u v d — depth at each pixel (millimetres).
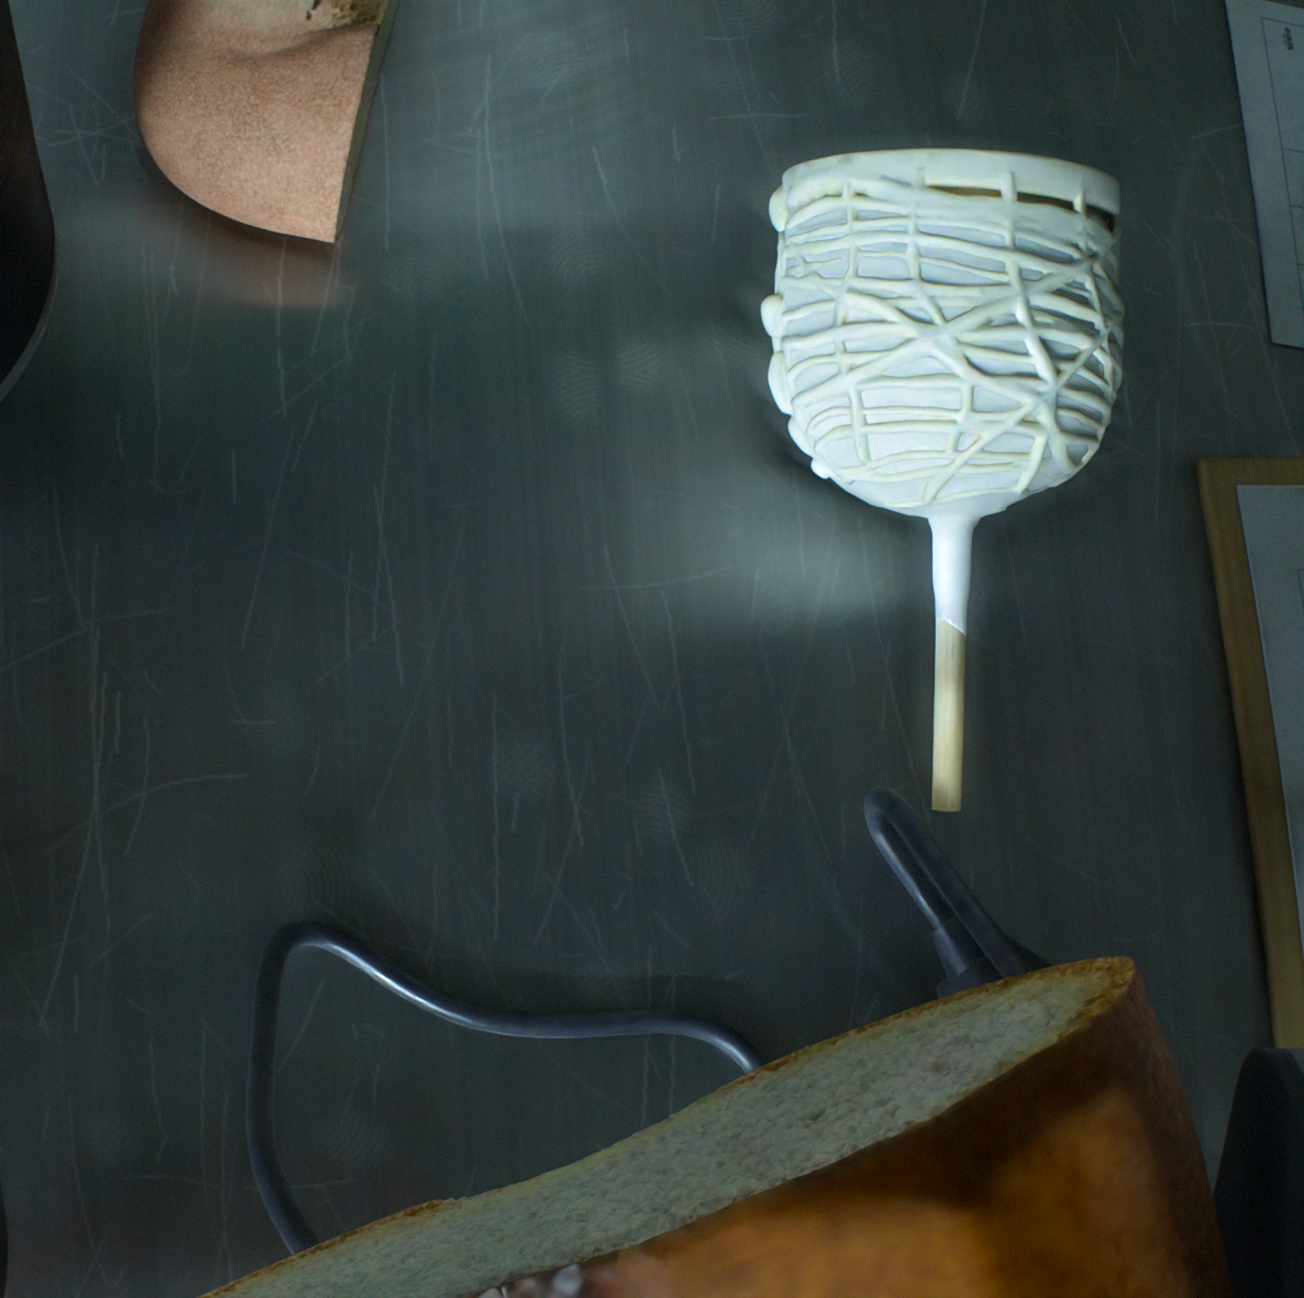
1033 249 382
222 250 439
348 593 430
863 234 387
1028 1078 99
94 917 412
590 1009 423
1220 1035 441
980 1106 98
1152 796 448
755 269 456
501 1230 120
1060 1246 98
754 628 441
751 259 456
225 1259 404
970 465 395
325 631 428
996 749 445
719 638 440
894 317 385
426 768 426
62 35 443
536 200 451
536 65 457
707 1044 425
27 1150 402
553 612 436
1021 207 379
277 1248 406
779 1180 99
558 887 426
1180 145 479
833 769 439
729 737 436
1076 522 457
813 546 446
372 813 423
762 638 441
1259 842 446
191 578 426
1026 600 451
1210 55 486
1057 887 441
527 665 433
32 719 417
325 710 425
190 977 413
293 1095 412
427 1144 414
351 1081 414
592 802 430
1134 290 470
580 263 450
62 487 425
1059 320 385
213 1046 411
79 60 442
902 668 445
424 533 435
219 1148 408
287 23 405
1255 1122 116
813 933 432
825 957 431
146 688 421
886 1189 97
